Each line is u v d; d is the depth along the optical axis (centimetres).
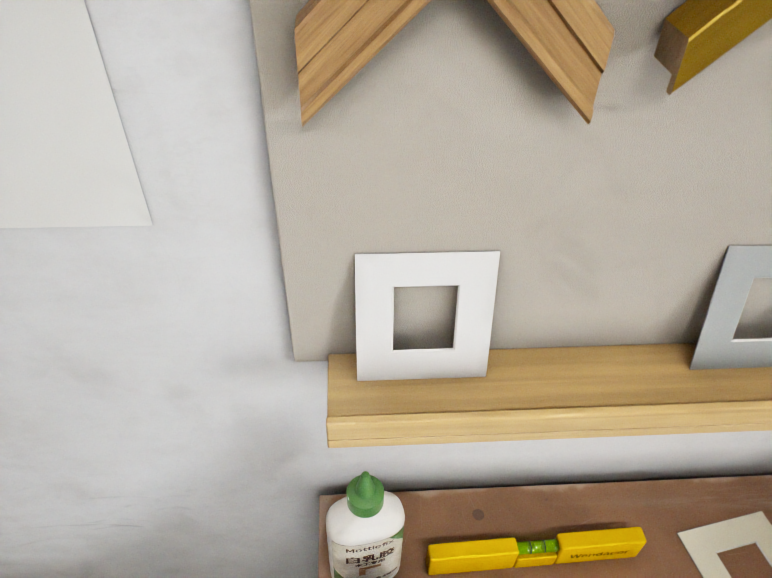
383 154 41.1
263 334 54.6
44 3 34.2
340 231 45.4
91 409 60.8
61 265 47.7
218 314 52.5
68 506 74.1
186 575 90.5
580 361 55.2
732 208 46.2
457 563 64.7
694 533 70.3
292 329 52.6
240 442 66.6
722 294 51.0
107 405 60.5
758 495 74.0
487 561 65.1
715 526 71.0
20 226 44.7
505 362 54.9
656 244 48.3
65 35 35.5
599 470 75.8
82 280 48.9
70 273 48.3
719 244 48.7
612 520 71.4
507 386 53.1
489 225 45.9
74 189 42.7
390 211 44.4
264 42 35.4
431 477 74.5
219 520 78.9
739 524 71.2
